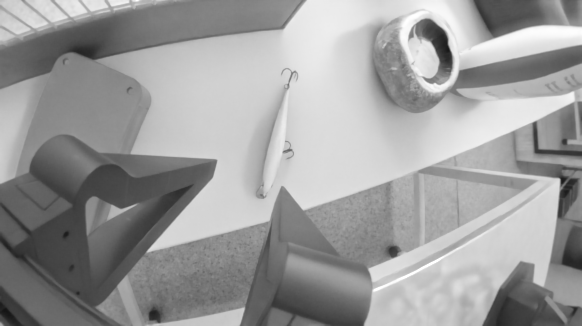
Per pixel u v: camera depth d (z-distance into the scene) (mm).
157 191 81
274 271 55
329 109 215
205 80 184
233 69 190
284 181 205
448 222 1287
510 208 394
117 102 137
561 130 1151
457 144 267
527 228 395
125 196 65
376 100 229
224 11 145
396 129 237
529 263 399
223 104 188
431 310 307
